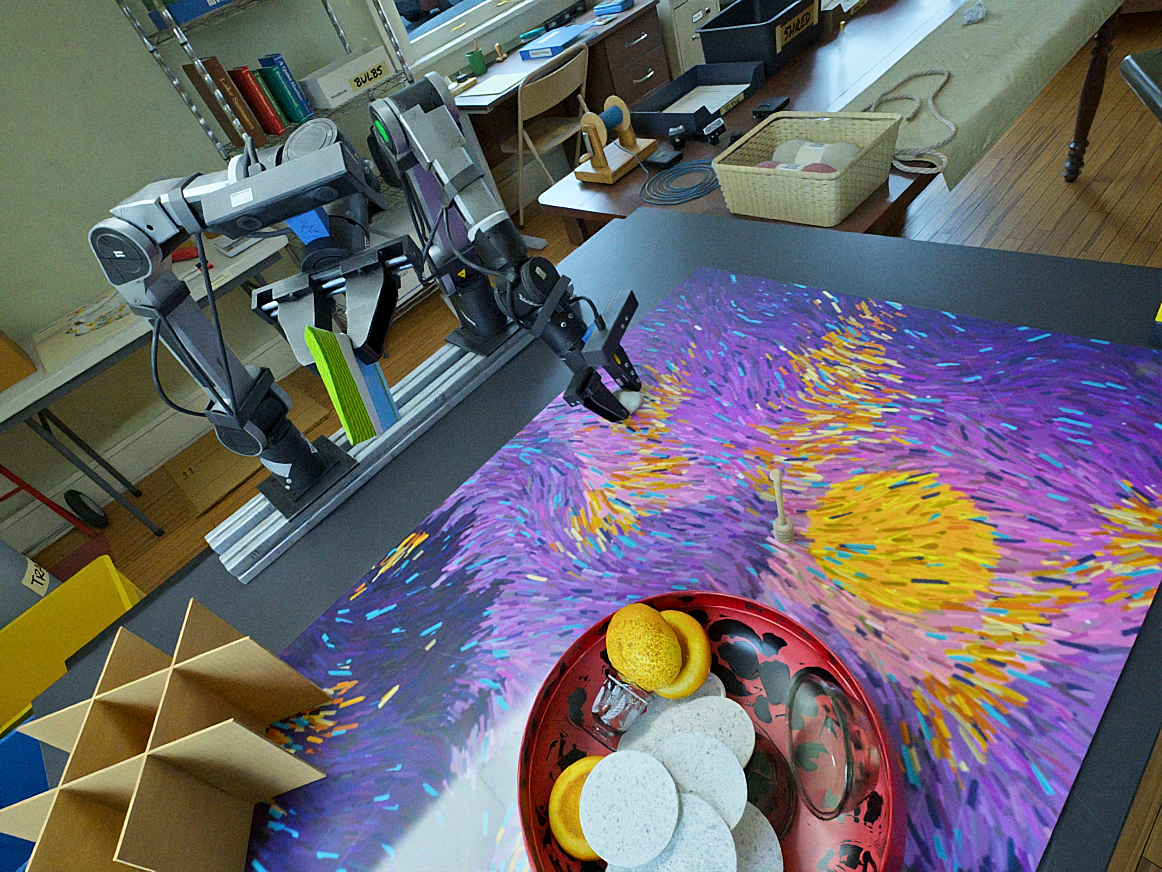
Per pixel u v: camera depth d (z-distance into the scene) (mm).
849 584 635
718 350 951
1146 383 694
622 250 1265
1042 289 843
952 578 608
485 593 764
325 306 538
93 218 2474
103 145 2422
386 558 856
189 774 598
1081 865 446
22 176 2302
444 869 564
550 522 812
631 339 1038
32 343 2336
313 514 948
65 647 1887
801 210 1274
